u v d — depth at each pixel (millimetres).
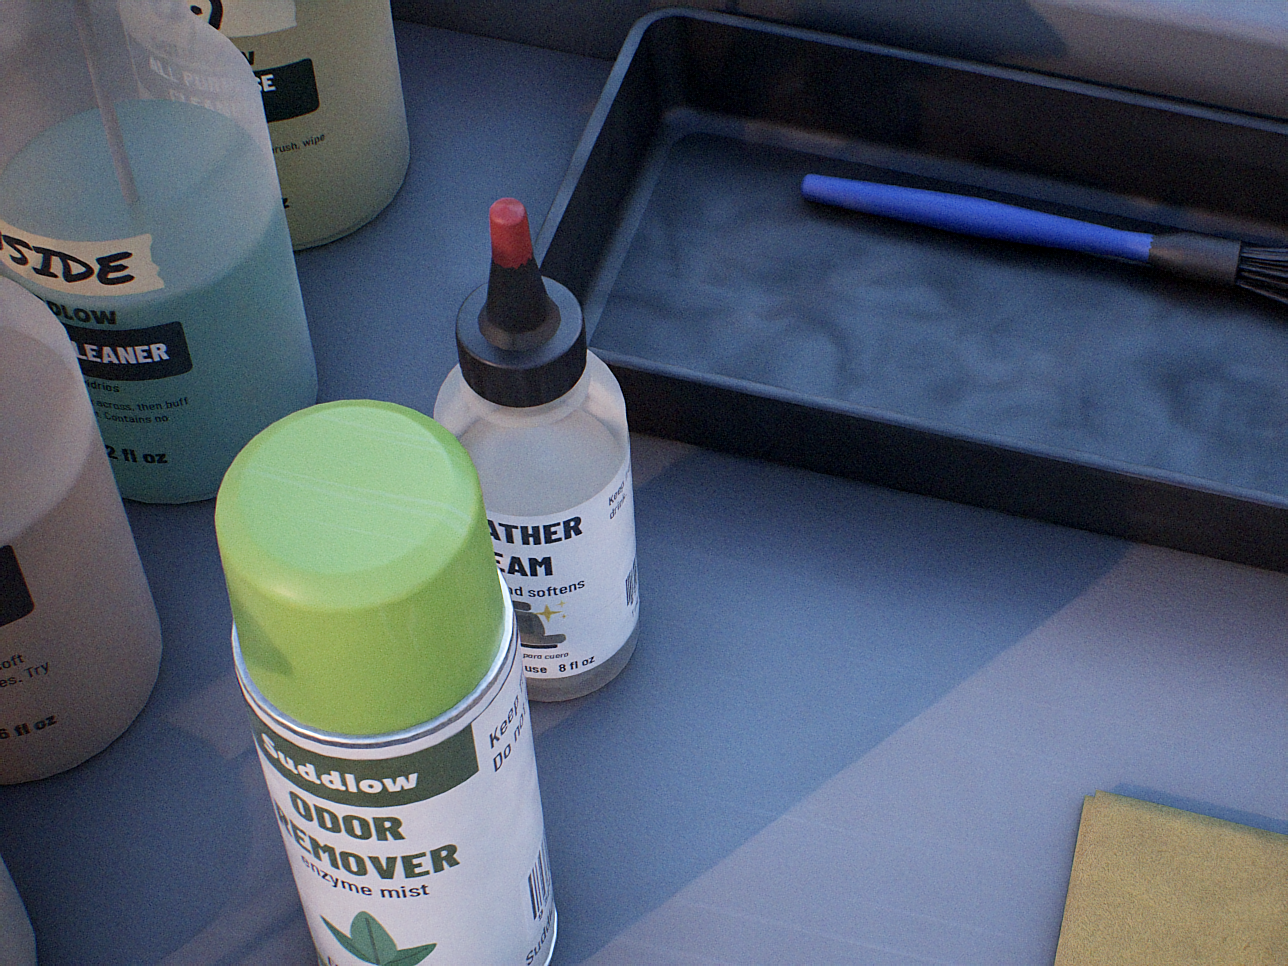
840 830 747
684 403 802
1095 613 794
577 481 719
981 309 862
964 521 813
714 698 772
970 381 843
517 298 655
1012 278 870
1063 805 754
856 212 886
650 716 768
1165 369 848
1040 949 726
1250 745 767
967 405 837
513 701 614
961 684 777
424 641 567
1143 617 793
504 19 930
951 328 856
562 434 729
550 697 771
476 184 894
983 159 894
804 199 889
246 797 748
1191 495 769
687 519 811
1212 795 757
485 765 613
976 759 762
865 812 751
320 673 568
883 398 838
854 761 761
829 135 902
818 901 733
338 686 571
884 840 745
